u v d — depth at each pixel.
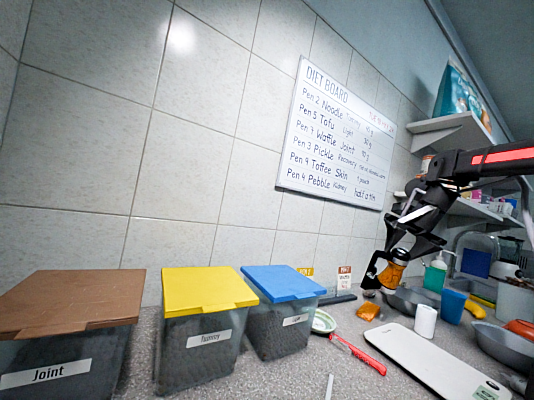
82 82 0.371
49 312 0.213
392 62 0.899
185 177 0.479
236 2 0.509
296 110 0.619
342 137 0.741
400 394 0.345
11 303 0.216
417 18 0.981
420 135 1.008
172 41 0.442
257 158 0.578
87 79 0.375
